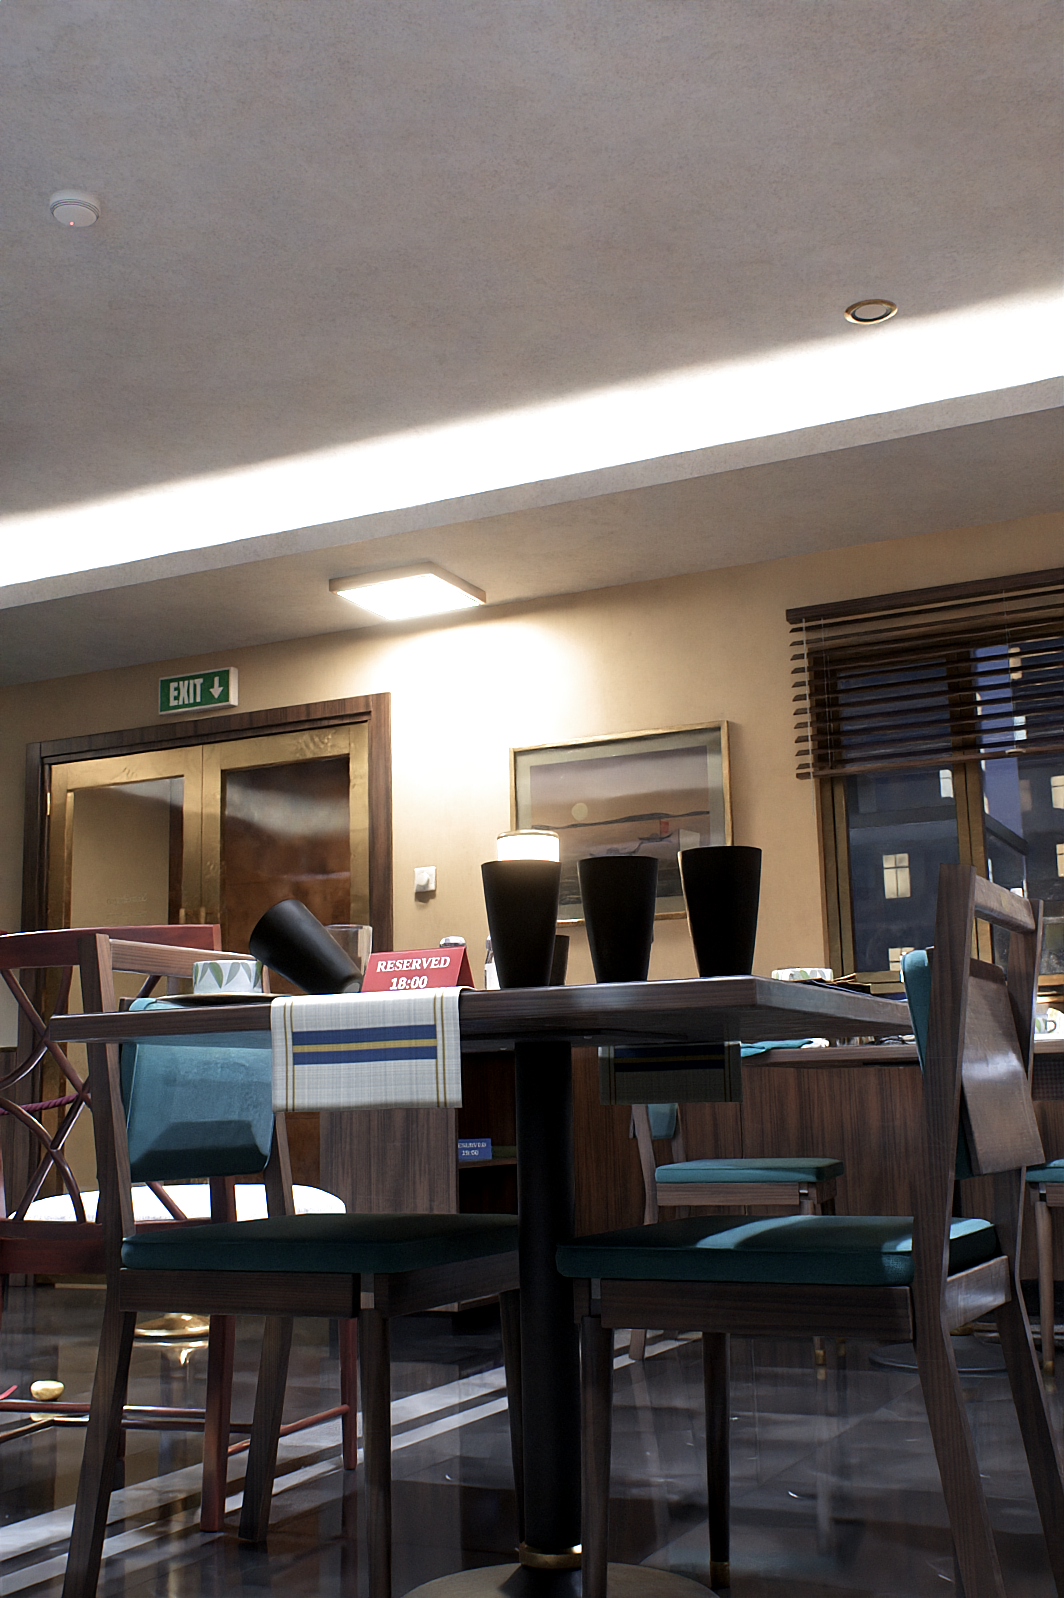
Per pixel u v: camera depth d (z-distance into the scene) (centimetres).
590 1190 567.8
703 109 356.9
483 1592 215.5
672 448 515.8
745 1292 189.2
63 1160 280.0
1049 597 532.2
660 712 584.3
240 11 322.1
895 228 407.3
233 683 662.2
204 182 380.2
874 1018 209.2
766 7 324.5
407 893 617.5
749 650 573.4
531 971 186.0
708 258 419.2
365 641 642.0
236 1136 255.8
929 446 479.0
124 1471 310.3
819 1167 423.5
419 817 620.1
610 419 515.4
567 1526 214.2
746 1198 427.1
